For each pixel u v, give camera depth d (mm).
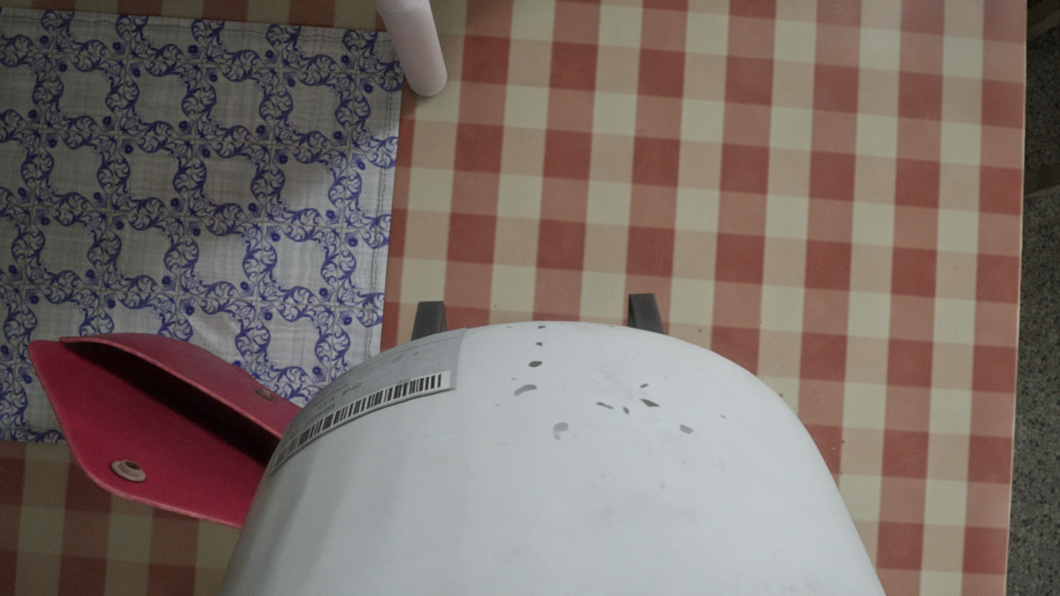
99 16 408
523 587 58
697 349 93
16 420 397
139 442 285
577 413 76
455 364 84
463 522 65
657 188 409
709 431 77
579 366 82
